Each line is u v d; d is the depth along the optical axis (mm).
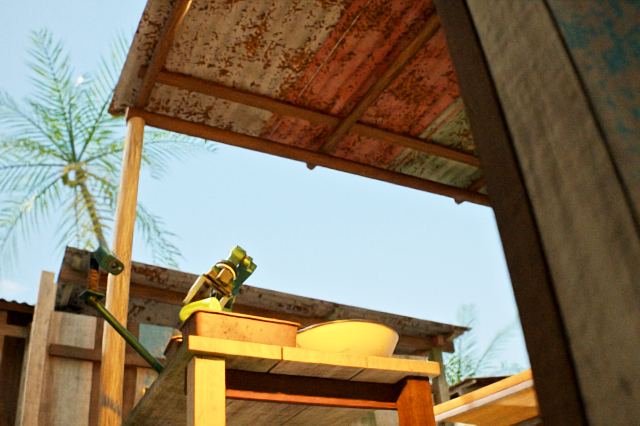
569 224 603
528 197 666
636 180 538
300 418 1757
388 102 3273
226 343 1325
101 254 1850
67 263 4236
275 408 1662
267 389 1400
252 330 1402
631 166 546
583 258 579
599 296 552
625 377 507
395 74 2940
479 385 6881
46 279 3971
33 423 3469
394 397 1535
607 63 591
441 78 3118
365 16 2748
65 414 3674
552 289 607
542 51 681
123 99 3146
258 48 2887
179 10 2537
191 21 2715
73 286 4502
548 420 569
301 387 1440
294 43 2872
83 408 3745
